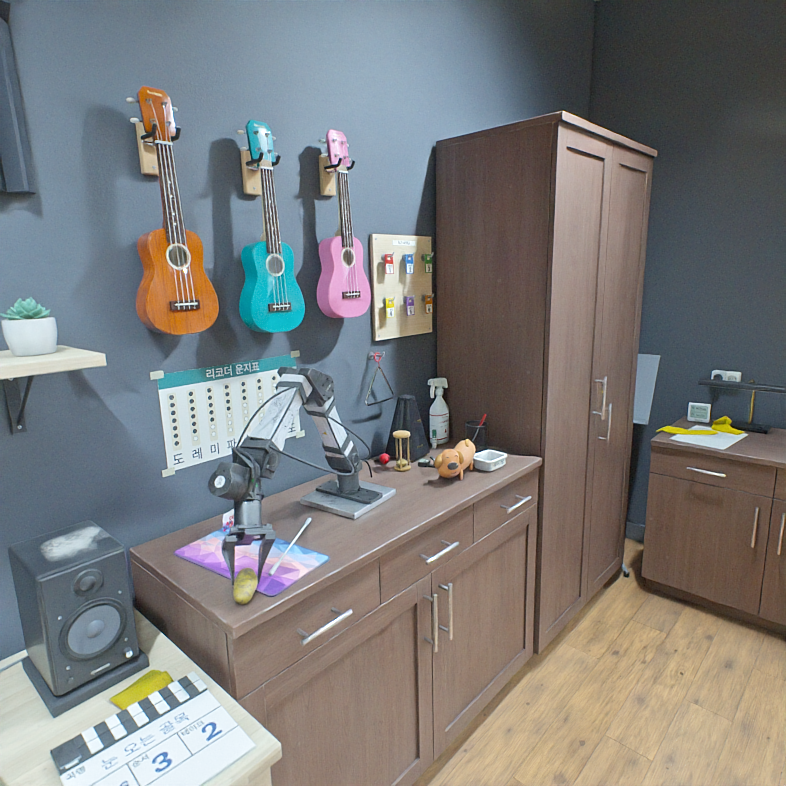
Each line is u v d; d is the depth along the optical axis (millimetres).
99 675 1032
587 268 1938
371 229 1786
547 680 2018
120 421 1272
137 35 1197
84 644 990
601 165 1911
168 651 1124
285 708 1150
